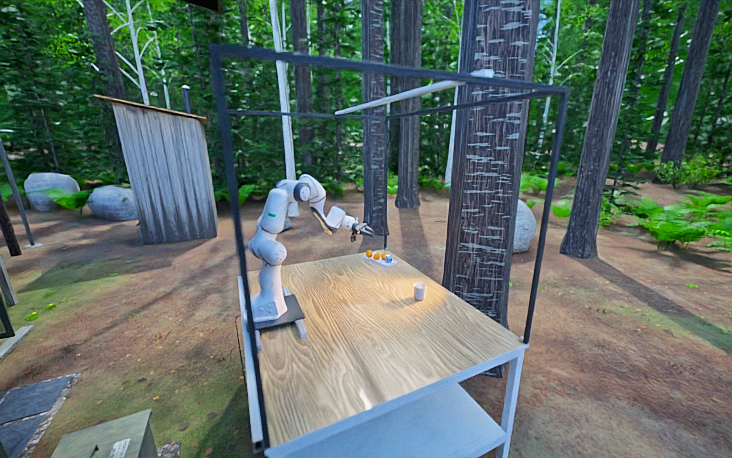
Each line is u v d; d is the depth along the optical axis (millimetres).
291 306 1726
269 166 11435
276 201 1532
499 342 1477
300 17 9967
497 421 1961
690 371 2391
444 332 1555
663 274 4157
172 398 2136
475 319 1670
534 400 2121
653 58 10170
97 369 2409
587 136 4466
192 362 2486
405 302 1847
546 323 3026
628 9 3918
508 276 2427
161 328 2941
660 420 1969
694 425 1934
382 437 1587
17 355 2567
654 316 3150
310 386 1210
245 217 7323
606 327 2961
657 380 2300
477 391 2198
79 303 3398
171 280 3968
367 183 5717
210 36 7935
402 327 1597
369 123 5369
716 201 6901
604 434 1874
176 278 4026
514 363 1500
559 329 2929
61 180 7516
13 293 3364
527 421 1961
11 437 1842
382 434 1603
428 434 1603
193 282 3911
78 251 5025
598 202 4624
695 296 3561
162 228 5409
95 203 6799
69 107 8493
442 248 5178
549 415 2004
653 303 3405
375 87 5204
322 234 5966
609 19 4070
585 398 2138
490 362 1368
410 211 7974
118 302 3420
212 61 650
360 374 1272
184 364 2464
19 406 2059
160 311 3238
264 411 920
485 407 2065
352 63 783
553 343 2724
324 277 2190
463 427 1643
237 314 3182
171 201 5367
